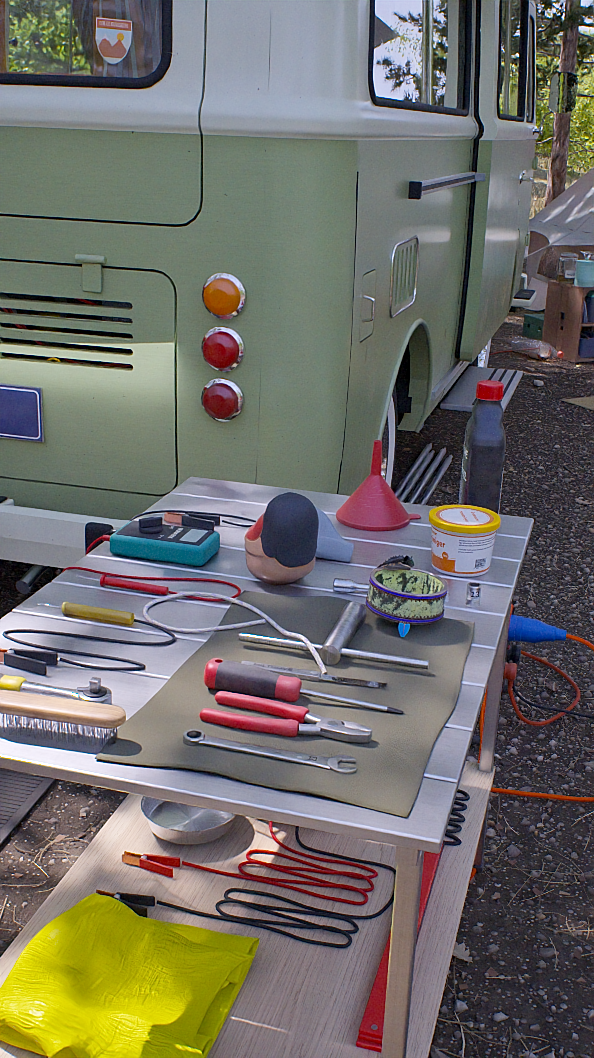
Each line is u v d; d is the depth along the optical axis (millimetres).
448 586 1520
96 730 1128
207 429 2258
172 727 1133
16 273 2246
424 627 1385
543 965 1775
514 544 1685
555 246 8264
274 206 2091
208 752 1091
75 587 1467
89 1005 1352
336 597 1452
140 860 1632
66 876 1612
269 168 2070
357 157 2156
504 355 6622
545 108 31707
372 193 2306
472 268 3721
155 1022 1317
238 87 2048
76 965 1396
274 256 2117
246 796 1028
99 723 1083
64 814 2111
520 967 1775
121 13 2262
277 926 1529
